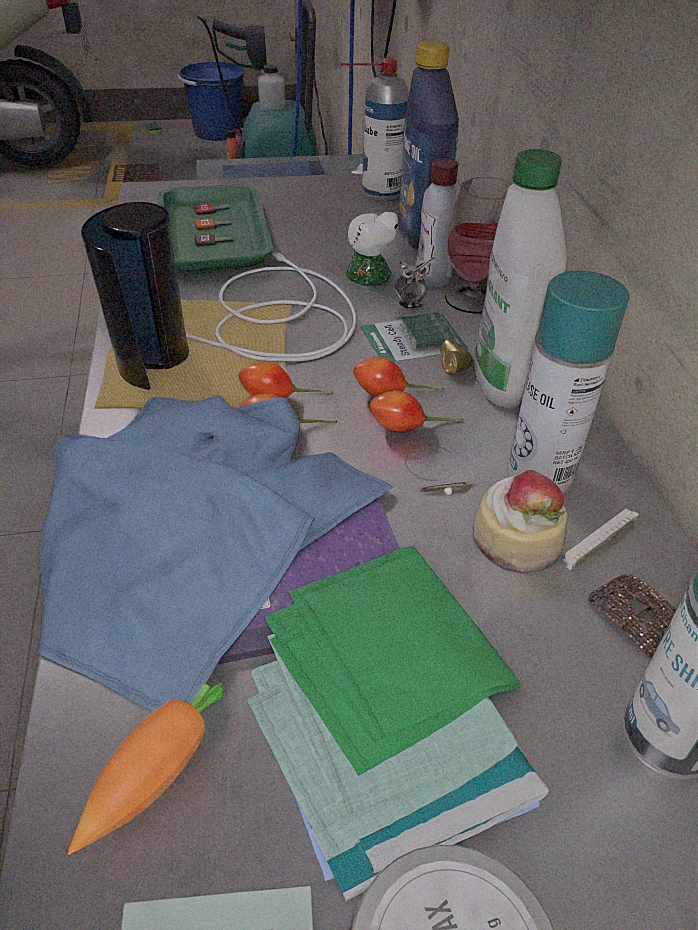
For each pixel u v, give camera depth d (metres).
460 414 0.798
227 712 0.540
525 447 0.684
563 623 0.602
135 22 3.651
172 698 0.543
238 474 0.666
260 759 0.515
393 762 0.501
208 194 1.166
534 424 0.662
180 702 0.508
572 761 0.518
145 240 0.739
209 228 1.105
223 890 0.454
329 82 2.734
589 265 0.852
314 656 0.563
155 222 0.744
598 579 0.636
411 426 0.757
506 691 0.557
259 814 0.488
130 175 3.417
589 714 0.544
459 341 0.900
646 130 0.714
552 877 0.463
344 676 0.546
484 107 1.148
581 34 0.825
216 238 1.073
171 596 0.599
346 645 0.567
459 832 0.469
